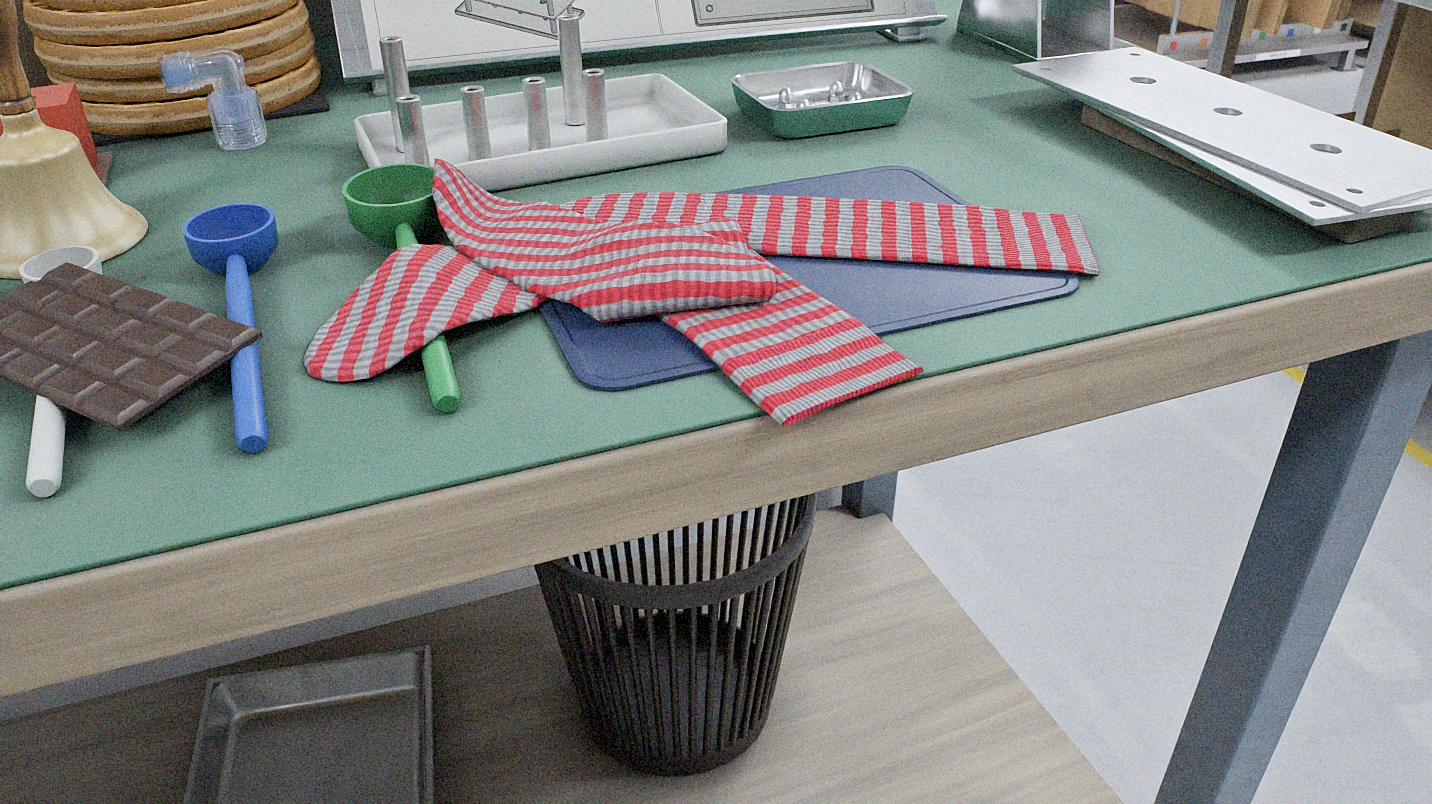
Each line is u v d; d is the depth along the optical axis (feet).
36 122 1.645
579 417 1.318
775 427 1.335
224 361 1.359
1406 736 4.243
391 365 1.374
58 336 1.371
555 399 1.352
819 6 2.704
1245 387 6.458
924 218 1.760
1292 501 2.207
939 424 1.441
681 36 2.608
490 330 1.501
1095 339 1.489
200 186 1.968
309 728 3.430
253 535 1.149
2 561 1.098
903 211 1.784
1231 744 2.527
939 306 1.536
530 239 1.665
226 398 1.359
